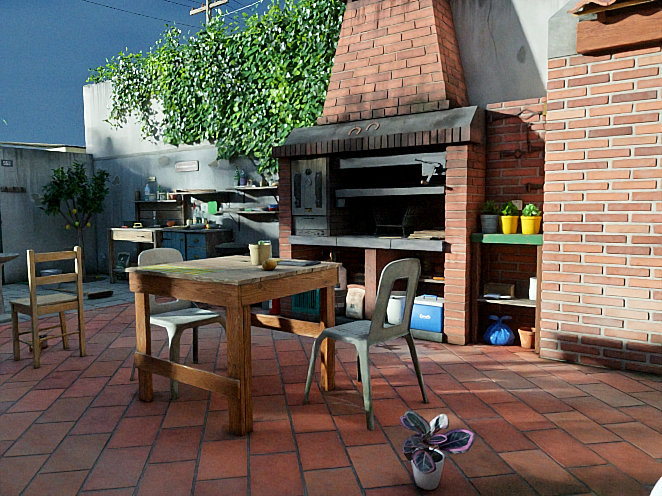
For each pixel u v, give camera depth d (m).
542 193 4.105
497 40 4.601
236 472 2.176
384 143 4.341
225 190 6.840
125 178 8.189
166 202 7.561
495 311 4.400
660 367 3.327
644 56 3.261
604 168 3.438
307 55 5.808
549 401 2.933
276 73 5.983
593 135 3.458
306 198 4.979
